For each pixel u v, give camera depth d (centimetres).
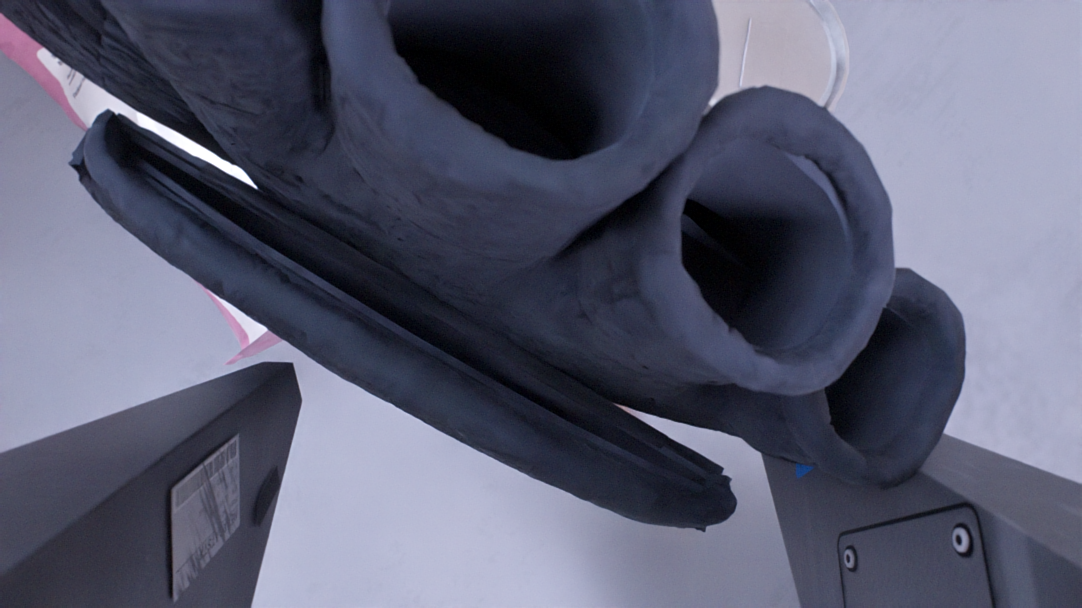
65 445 8.4
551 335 10.6
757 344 9.0
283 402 12.9
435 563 32.3
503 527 32.9
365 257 12.0
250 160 10.4
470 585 32.5
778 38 23.9
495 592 32.6
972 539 7.9
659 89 5.8
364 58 5.2
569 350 10.9
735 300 10.5
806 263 8.6
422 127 5.2
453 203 6.8
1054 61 40.3
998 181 39.0
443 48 8.9
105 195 11.7
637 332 7.9
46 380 30.1
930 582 8.6
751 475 35.2
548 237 7.4
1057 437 38.4
